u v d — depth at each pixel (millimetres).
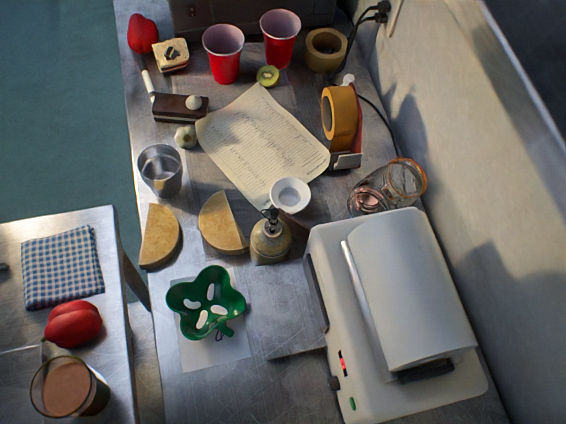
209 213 967
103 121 2043
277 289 901
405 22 1013
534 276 754
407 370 724
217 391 872
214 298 938
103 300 911
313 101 1177
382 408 698
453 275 1014
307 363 903
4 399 765
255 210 1035
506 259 819
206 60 1211
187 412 853
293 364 901
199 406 859
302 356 908
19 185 1887
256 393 874
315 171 1078
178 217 1018
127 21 1254
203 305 930
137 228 1839
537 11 313
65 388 734
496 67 309
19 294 906
